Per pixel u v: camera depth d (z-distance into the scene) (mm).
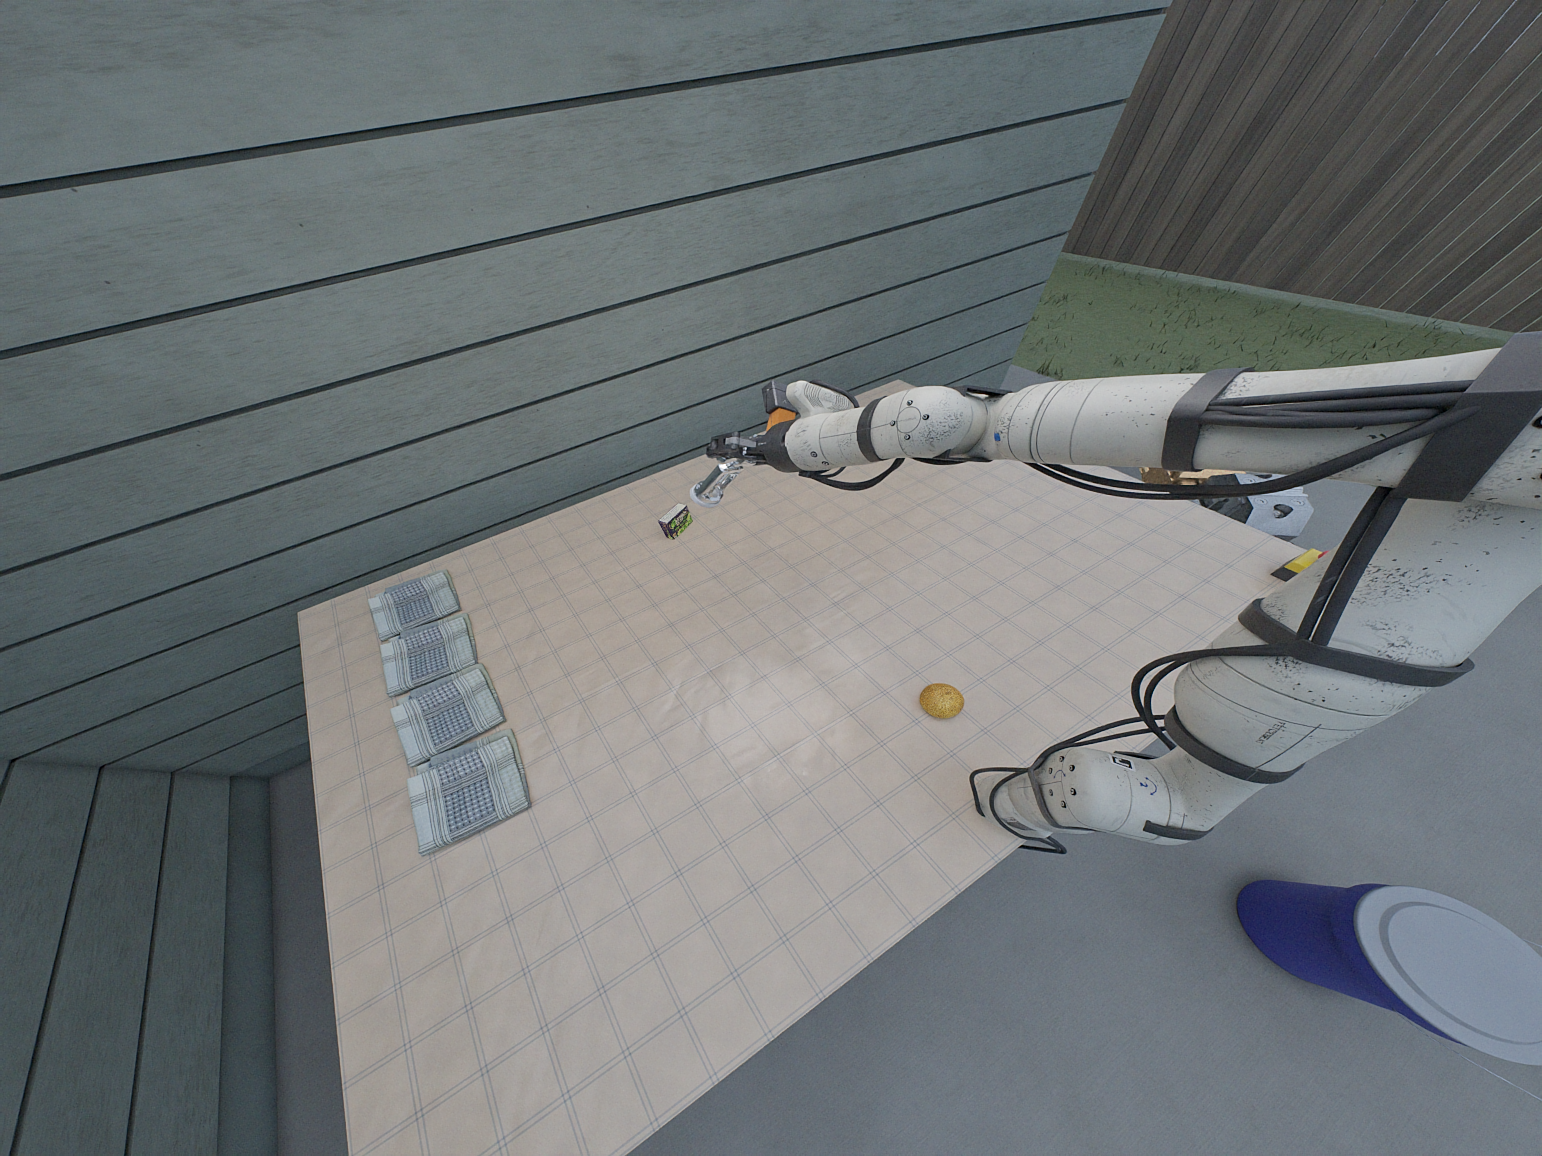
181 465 859
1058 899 1265
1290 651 264
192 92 580
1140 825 392
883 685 810
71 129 559
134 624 1033
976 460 396
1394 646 247
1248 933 1177
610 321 1045
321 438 938
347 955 624
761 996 561
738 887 635
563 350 1042
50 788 1160
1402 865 1248
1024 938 1218
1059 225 1522
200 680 1225
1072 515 1036
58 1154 841
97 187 598
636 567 1050
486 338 948
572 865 670
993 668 813
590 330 1038
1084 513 1037
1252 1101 1009
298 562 1112
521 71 700
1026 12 985
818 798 700
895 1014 1146
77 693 1088
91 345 696
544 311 963
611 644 918
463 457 1117
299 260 735
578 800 729
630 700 834
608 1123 505
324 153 667
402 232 769
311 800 1625
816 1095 1070
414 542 1228
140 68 552
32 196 580
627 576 1034
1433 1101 988
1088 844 1341
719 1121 1057
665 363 1193
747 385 1399
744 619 929
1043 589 913
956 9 918
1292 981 1123
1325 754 1439
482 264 853
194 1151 974
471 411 1044
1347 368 208
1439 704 1505
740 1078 1098
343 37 603
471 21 643
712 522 1126
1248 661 288
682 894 636
